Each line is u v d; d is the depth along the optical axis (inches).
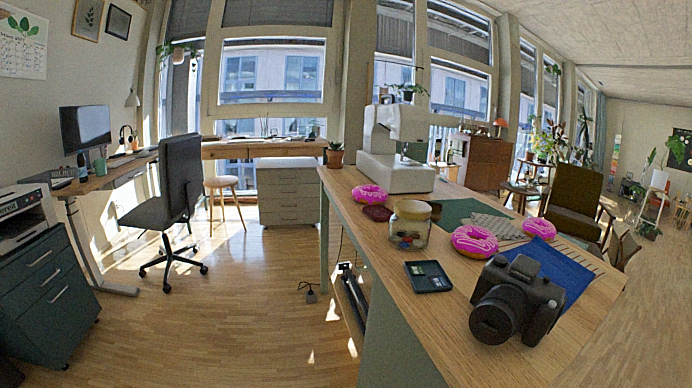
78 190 22.07
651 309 24.36
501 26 106.57
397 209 17.42
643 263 43.76
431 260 15.64
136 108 68.31
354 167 44.53
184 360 26.96
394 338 14.25
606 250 50.40
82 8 23.21
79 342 16.85
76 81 30.63
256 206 98.87
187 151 43.89
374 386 17.74
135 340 26.01
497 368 7.03
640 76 77.92
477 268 14.97
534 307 7.82
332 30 91.83
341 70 98.77
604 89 144.74
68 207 25.95
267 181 73.29
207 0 74.87
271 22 88.97
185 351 28.90
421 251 17.42
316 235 78.83
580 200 60.83
